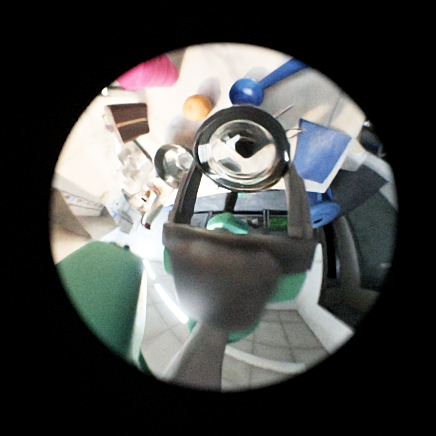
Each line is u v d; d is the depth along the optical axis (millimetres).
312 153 58
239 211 2082
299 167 111
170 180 232
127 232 776
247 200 1609
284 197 1176
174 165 204
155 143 111
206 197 1838
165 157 153
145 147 109
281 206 1424
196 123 83
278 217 1502
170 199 475
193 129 98
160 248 2577
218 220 638
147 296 463
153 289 744
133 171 173
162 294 738
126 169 152
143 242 1849
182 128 90
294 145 75
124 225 718
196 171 71
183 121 71
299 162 100
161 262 2453
